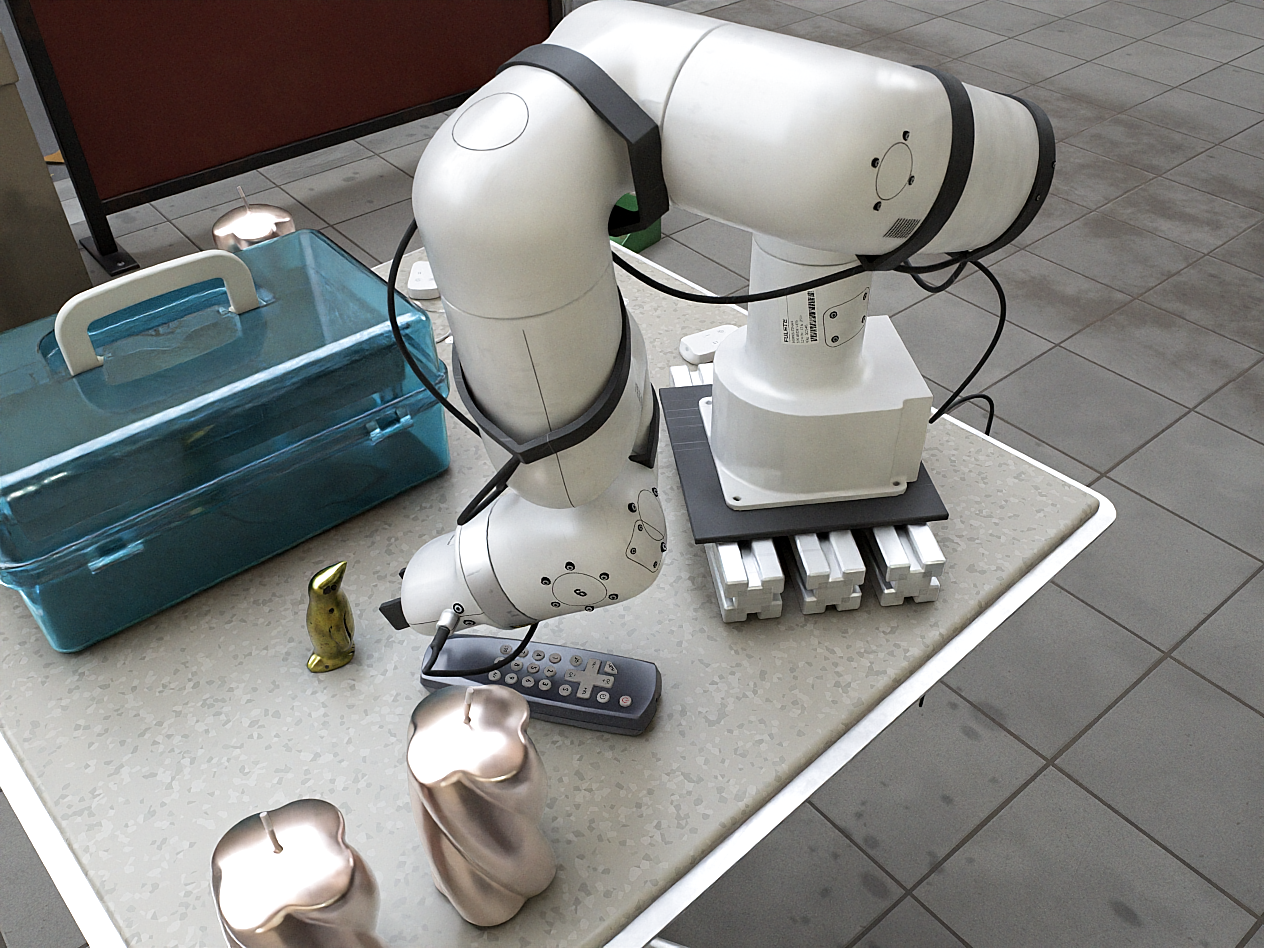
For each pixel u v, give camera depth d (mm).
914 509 765
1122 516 1898
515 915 592
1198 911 1353
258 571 795
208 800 650
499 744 517
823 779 665
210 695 710
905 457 771
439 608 637
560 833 629
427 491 859
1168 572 1794
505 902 579
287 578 789
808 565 733
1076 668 1646
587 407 506
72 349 726
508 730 523
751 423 745
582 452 521
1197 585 1771
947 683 1629
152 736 686
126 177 2597
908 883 1388
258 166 2781
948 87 465
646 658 727
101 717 698
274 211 938
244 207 939
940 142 459
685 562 795
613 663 697
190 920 593
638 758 667
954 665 732
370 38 2813
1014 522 821
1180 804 1467
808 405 733
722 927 1348
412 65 2926
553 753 671
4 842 1454
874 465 759
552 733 682
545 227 434
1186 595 1755
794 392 738
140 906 600
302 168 3024
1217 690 1610
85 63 2420
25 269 2367
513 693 545
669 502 845
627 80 454
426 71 2961
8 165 2245
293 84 2744
